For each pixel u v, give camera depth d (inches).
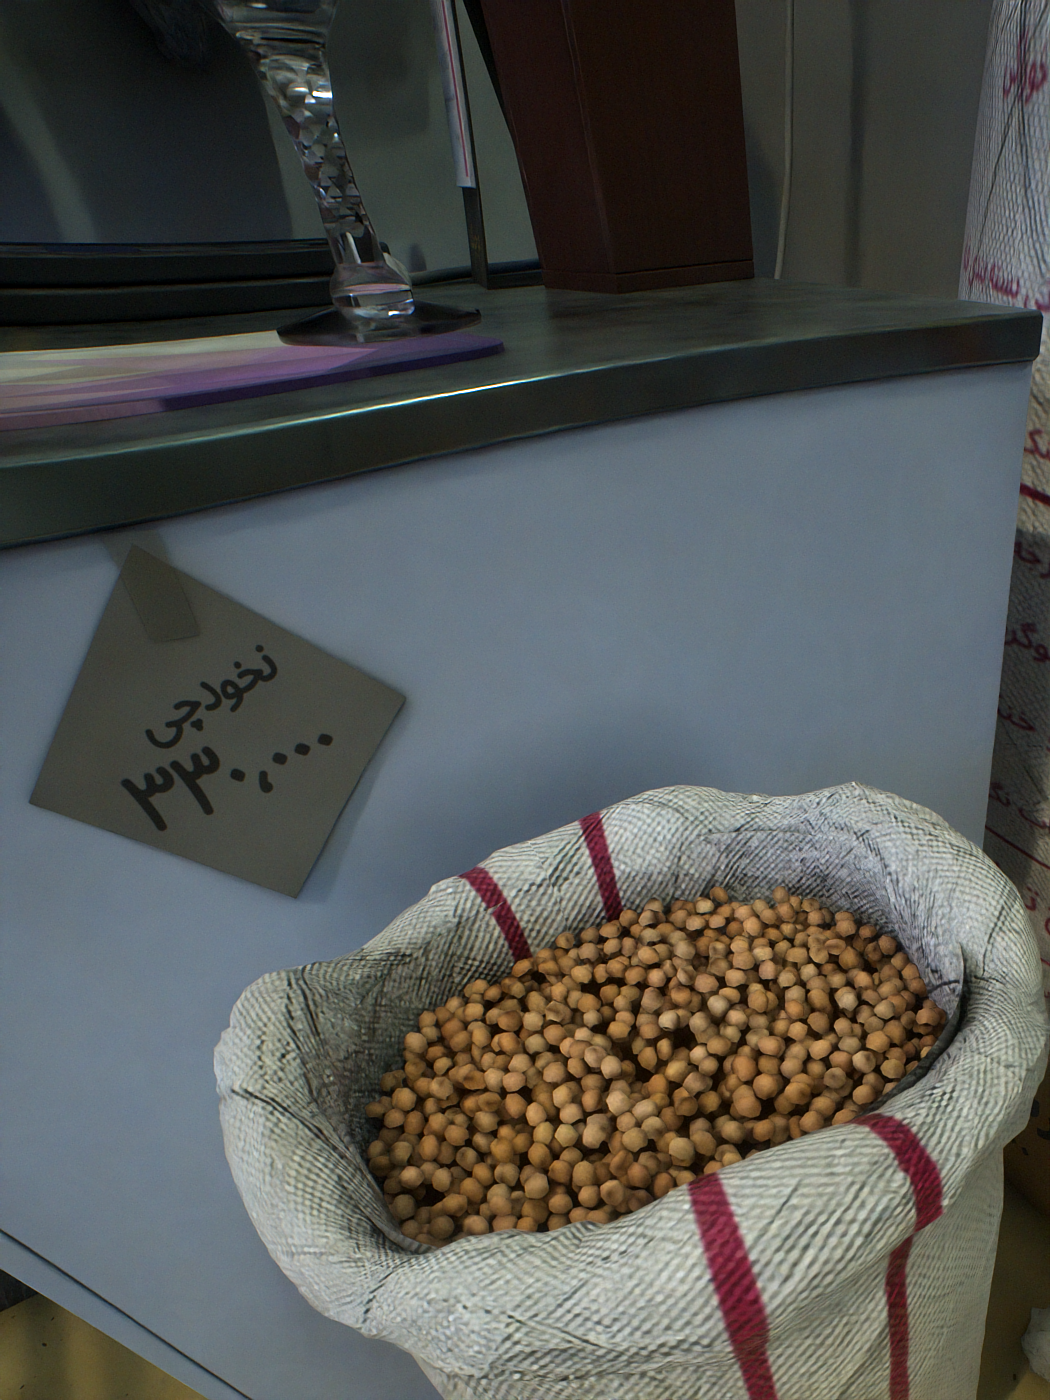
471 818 13.86
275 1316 18.56
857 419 12.64
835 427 12.56
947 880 12.02
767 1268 8.70
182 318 15.92
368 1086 12.06
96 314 15.32
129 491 8.54
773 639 14.73
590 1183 10.78
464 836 14.00
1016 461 14.68
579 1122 12.33
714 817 13.77
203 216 19.45
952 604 16.25
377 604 10.83
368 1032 11.89
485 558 11.21
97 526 8.59
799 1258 8.86
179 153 18.78
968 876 11.91
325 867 12.91
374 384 10.01
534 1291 8.36
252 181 19.52
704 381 10.98
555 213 16.00
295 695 10.95
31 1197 13.28
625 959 13.16
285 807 11.85
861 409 12.56
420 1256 8.78
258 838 11.89
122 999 12.23
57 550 8.62
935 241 28.54
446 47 15.93
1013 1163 37.92
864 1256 9.46
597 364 10.22
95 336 14.15
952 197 27.88
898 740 17.99
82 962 11.53
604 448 11.04
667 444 11.45
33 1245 13.85
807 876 14.30
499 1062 11.79
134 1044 12.79
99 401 9.32
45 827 10.20
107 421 9.11
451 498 10.45
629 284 15.98
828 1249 9.00
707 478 12.11
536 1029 12.12
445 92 17.20
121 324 15.32
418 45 19.64
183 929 12.15
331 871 13.02
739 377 11.18
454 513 10.59
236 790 11.29
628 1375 10.06
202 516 9.11
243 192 19.54
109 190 18.60
